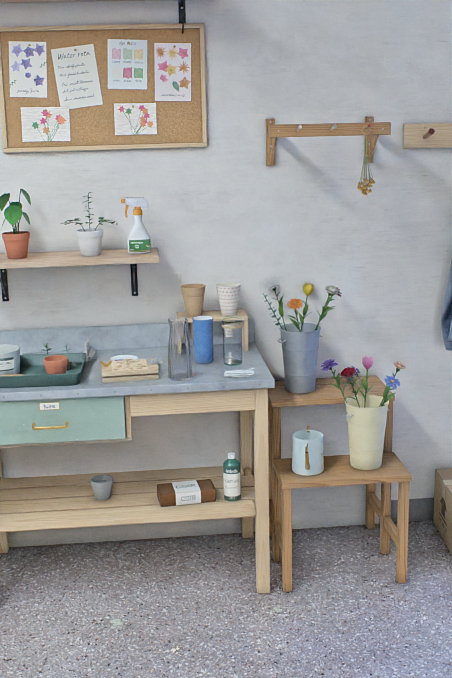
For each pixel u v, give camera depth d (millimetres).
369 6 3359
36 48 3266
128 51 3300
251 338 3598
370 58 3404
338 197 3516
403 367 3308
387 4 3363
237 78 3373
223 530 3798
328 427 3736
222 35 3332
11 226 3419
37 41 3262
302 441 3260
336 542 3704
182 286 3463
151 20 3295
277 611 3209
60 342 3526
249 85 3384
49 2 3246
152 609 3239
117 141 3373
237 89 3383
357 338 3658
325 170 3486
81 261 3257
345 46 3384
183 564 3554
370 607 3219
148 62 3317
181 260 3513
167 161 3420
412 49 3411
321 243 3552
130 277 3509
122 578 3458
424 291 3640
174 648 3001
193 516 3233
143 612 3221
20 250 3285
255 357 3394
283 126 3234
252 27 3336
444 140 3486
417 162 3514
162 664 2916
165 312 3555
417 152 3505
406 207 3552
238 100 3393
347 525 3850
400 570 3362
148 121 3364
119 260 3269
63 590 3379
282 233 3528
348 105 3437
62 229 3441
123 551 3669
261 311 3593
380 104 3448
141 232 3331
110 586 3401
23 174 3379
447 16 3395
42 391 3049
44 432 3101
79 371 3249
